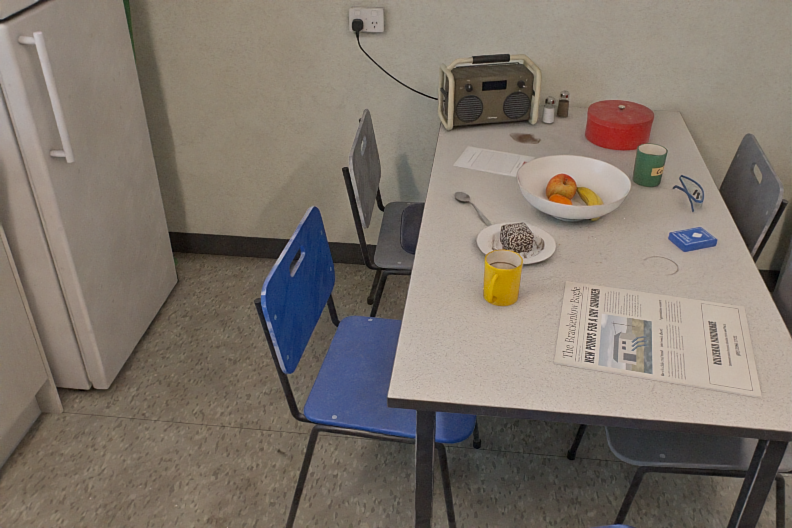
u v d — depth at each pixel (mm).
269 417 2371
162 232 2746
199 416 2374
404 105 2708
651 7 2432
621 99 2606
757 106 2565
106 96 2280
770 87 2526
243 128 2831
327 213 2990
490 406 1383
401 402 1403
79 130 2141
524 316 1609
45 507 2082
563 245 1849
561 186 1955
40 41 1833
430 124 2736
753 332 1566
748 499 1506
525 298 1664
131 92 2437
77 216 2160
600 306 1633
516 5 2476
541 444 2280
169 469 2195
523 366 1475
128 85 2414
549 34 2515
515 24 2510
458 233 1895
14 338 2115
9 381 2105
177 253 3168
